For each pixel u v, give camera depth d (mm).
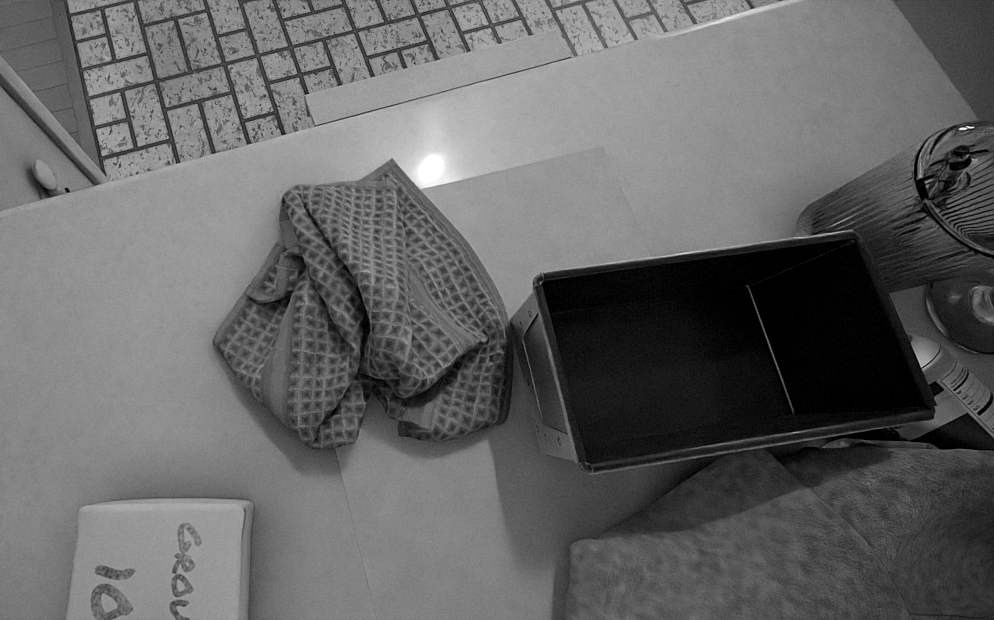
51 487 367
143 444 375
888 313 319
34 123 926
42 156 916
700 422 384
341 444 351
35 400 383
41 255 412
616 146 446
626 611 324
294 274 392
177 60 1472
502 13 1532
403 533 362
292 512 365
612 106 457
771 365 396
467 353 392
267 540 360
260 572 354
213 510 324
